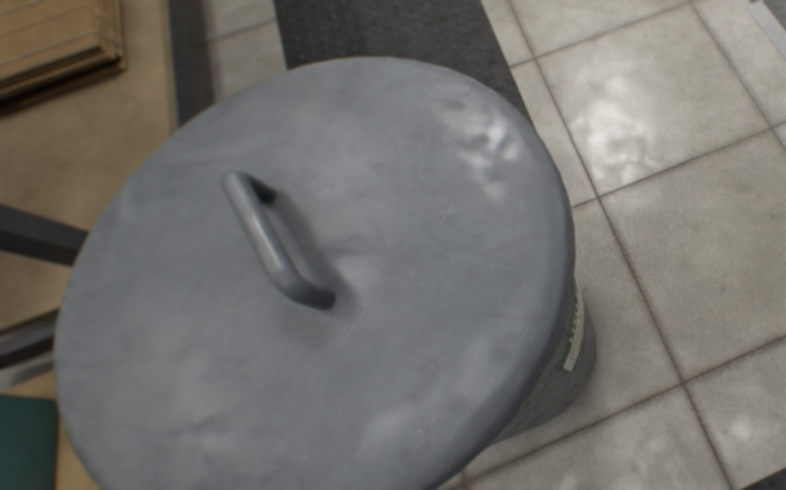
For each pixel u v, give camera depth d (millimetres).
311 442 283
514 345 305
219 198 339
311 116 366
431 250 320
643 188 973
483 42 1126
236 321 304
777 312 871
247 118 372
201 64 1141
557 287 325
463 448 290
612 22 1137
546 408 574
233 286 312
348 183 337
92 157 778
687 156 996
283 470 280
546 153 366
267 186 329
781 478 771
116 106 815
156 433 289
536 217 336
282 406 288
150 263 326
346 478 279
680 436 802
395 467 281
